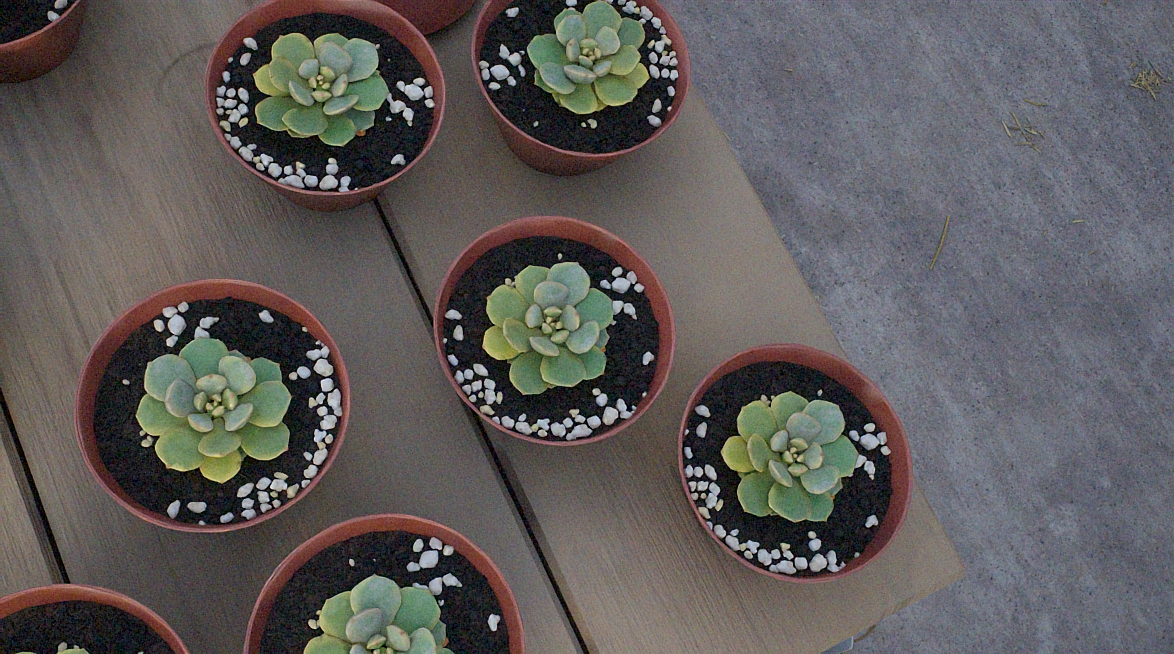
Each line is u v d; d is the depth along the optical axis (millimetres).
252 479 383
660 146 505
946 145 1497
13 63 434
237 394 383
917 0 1572
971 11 1583
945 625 1272
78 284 438
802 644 440
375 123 437
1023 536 1326
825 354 428
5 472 409
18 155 451
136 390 388
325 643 361
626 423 405
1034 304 1437
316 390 394
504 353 409
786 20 1520
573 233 433
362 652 359
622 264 436
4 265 435
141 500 376
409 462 437
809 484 405
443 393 449
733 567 445
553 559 435
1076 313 1444
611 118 457
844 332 1375
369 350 449
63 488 411
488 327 418
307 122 419
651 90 464
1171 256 1500
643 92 465
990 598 1292
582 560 436
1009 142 1517
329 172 423
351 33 450
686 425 416
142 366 390
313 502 425
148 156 460
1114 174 1530
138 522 412
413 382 448
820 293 1388
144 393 388
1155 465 1389
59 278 437
